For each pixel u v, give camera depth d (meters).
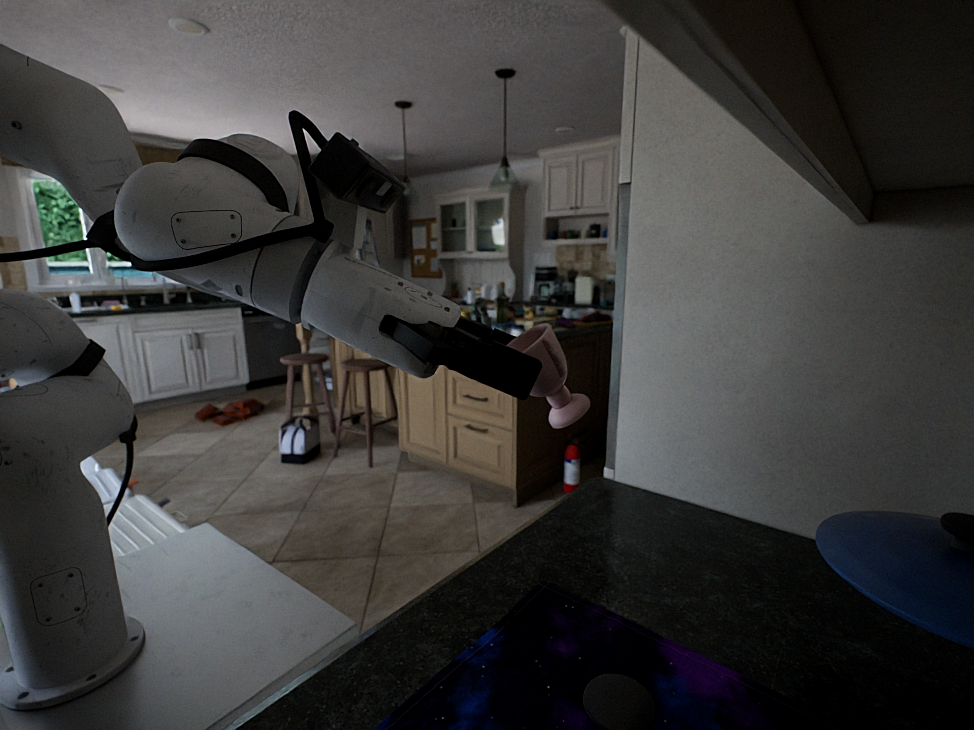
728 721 0.401
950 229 0.533
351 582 2.012
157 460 3.267
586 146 4.707
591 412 3.186
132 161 0.440
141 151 4.533
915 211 0.549
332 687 0.434
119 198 0.324
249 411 4.133
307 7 2.237
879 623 0.512
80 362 0.549
